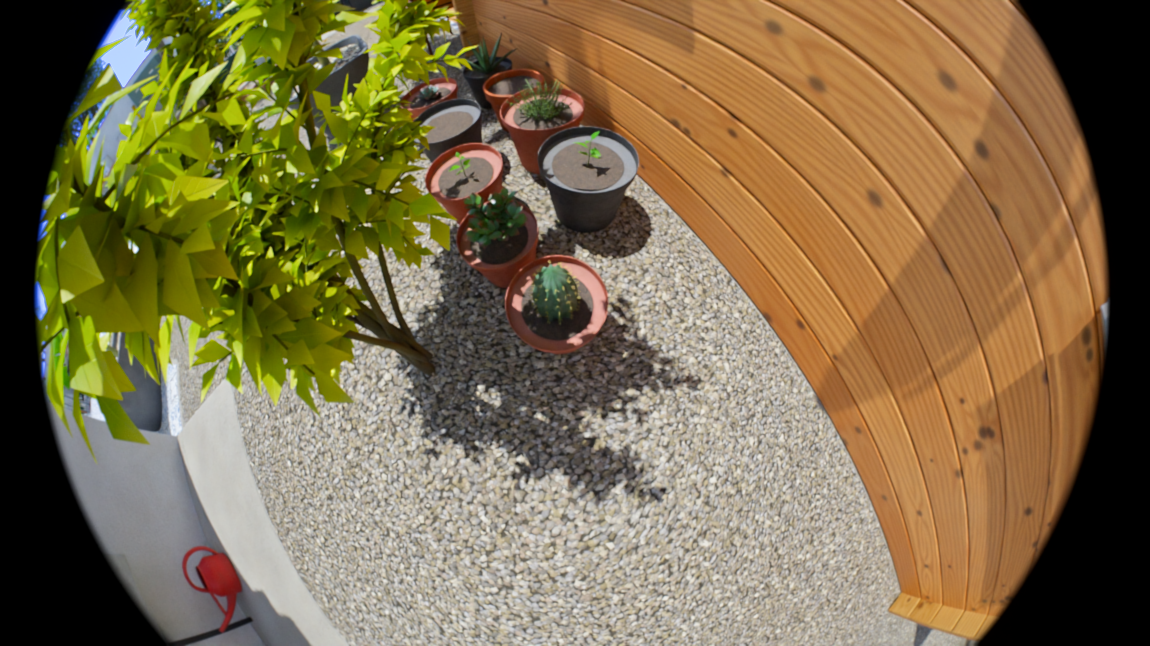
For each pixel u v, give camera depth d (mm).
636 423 595
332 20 118
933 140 154
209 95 128
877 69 174
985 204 112
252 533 389
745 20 288
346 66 666
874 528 415
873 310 366
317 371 221
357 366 632
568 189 575
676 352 650
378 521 491
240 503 423
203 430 491
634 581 455
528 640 384
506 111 719
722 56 375
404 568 447
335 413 584
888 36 126
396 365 637
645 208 794
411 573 444
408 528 492
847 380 477
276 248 262
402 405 603
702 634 371
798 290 528
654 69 523
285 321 136
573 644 381
